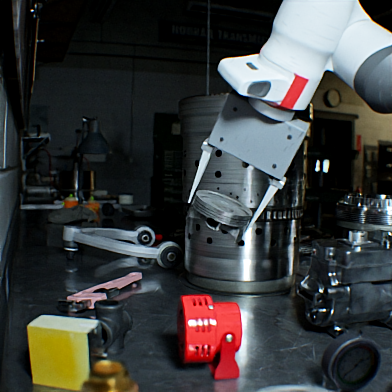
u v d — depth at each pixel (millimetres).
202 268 889
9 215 1238
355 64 546
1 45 690
